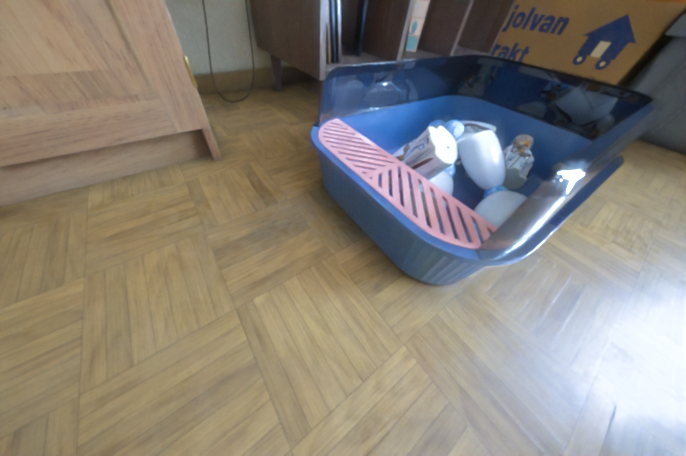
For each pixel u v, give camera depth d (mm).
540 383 252
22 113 297
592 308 319
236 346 257
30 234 341
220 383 232
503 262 224
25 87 287
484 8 845
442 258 257
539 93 488
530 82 493
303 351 258
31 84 288
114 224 365
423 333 280
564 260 376
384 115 505
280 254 346
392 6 596
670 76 661
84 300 280
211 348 254
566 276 354
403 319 291
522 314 306
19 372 228
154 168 471
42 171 376
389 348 266
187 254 335
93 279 299
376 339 272
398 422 221
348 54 695
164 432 205
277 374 241
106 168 424
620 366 269
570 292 335
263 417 217
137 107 358
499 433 220
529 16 849
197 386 229
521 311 309
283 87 885
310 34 508
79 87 314
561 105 468
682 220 473
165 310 278
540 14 824
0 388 218
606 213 472
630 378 261
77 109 323
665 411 242
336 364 251
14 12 249
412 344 271
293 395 230
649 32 664
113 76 324
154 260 325
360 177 304
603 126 428
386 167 325
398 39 619
